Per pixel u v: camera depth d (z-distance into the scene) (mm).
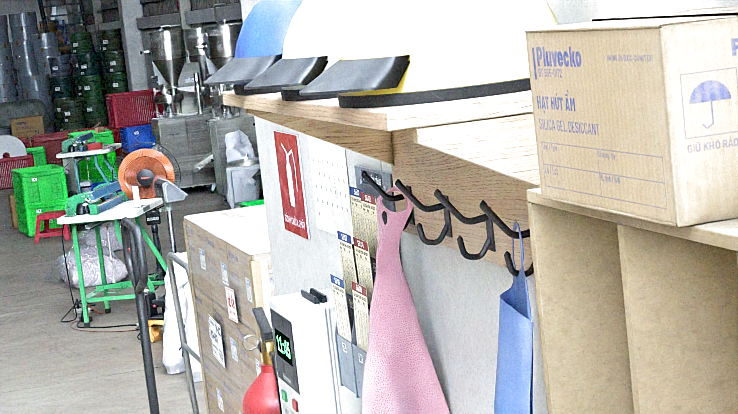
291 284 3428
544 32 1413
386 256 2433
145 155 11900
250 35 2267
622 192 1308
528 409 1917
